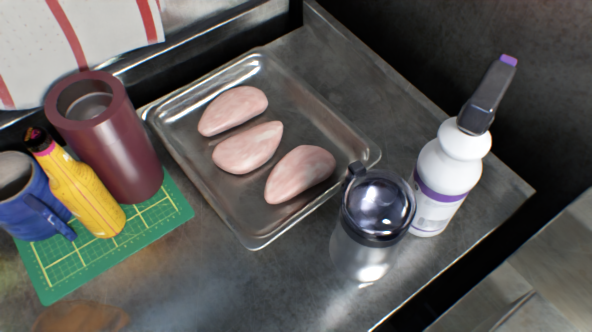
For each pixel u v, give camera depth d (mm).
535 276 605
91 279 628
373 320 599
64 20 547
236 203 691
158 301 612
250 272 634
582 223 491
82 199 555
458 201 568
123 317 600
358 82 824
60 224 605
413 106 740
